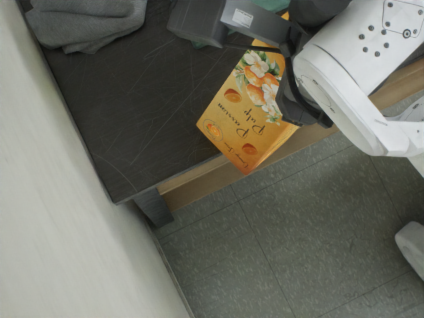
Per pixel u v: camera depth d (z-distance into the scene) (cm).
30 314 41.6
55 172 79.7
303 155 219.3
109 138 129.1
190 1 88.1
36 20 131.1
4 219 46.3
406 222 217.2
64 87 130.0
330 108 84.4
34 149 72.5
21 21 124.2
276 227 217.3
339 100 81.3
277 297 215.3
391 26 81.4
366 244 216.7
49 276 51.5
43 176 70.2
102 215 106.9
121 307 80.2
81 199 91.2
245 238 217.0
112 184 128.3
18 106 75.3
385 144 82.3
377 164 218.9
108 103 129.7
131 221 160.9
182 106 129.5
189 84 129.9
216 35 87.6
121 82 130.0
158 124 129.3
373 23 81.4
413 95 220.9
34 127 79.9
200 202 218.1
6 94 71.1
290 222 217.4
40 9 130.8
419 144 83.0
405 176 218.5
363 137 82.8
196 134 129.1
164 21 131.1
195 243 217.0
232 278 215.9
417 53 130.3
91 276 70.1
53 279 52.4
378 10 81.7
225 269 216.2
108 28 127.8
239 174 202.9
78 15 130.6
